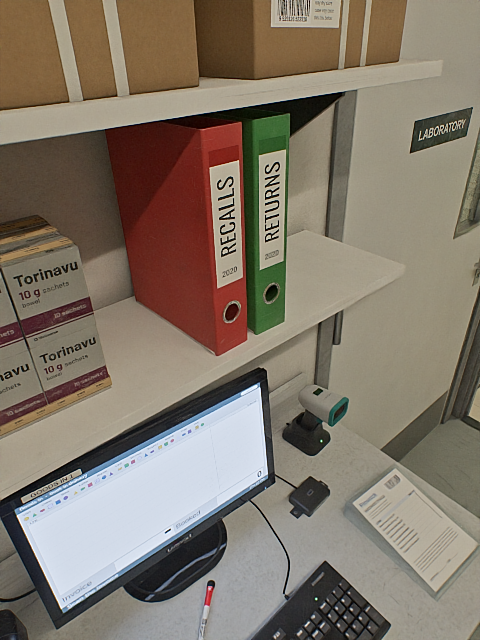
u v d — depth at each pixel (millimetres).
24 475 479
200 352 643
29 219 553
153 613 834
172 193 558
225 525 977
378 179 1138
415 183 1262
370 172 1104
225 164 511
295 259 893
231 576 885
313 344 1249
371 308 1385
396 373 1723
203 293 595
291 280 819
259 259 612
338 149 976
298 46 515
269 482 969
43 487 647
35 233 513
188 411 763
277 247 624
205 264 564
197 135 479
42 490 647
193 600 850
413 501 977
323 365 1308
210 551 916
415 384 1908
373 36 598
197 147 487
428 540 915
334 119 943
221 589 865
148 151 562
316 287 793
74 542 715
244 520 986
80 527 712
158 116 417
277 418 1242
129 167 613
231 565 904
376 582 867
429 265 1533
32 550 672
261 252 608
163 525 823
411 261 1434
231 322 623
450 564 882
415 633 792
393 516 948
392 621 809
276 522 979
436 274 1600
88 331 528
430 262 1528
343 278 818
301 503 990
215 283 573
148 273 695
